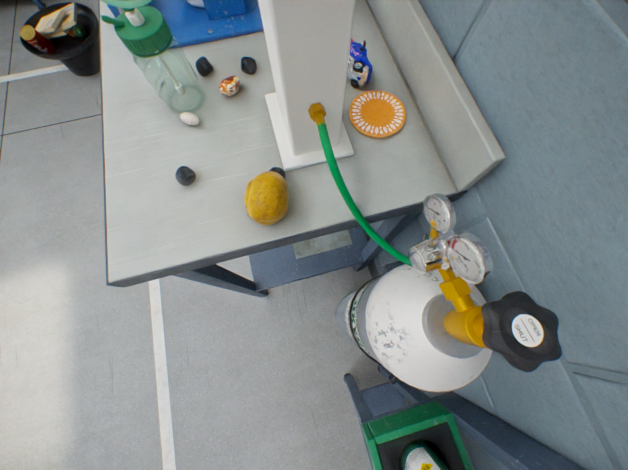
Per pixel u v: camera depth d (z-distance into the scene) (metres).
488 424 0.494
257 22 0.508
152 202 0.406
